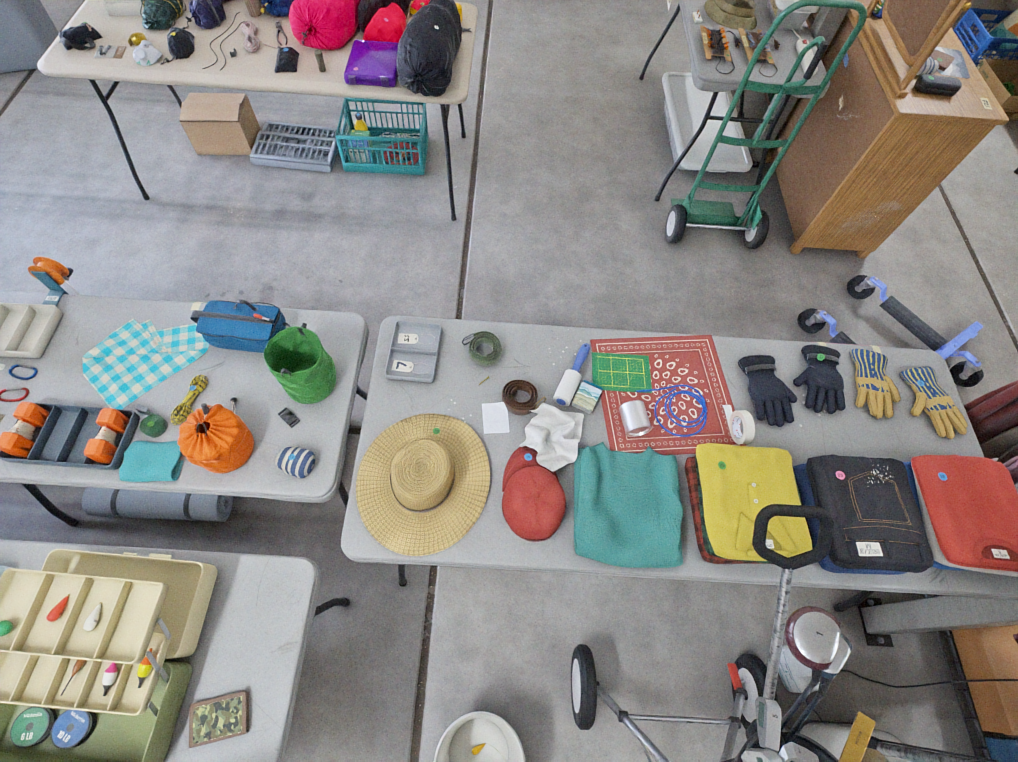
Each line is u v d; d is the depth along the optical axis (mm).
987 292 2825
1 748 1132
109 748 1143
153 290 2607
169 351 1607
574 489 1446
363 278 2695
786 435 1563
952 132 2218
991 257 2945
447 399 1572
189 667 1204
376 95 2252
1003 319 2752
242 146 3029
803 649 979
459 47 2407
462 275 2740
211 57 2296
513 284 2717
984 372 2584
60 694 1091
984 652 1814
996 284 2854
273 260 2725
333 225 2854
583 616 1993
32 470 1421
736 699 1753
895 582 1378
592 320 2632
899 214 2614
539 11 3921
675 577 1378
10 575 1107
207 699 1194
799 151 2861
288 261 2726
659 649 1951
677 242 2826
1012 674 1781
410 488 1329
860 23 1973
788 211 2933
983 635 1834
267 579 1318
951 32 2435
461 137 3225
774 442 1551
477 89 3457
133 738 1153
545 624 1975
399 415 1541
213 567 1273
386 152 3097
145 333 1631
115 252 2707
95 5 2443
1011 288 2845
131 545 2044
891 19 2292
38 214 2804
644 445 1529
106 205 2853
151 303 1687
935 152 2304
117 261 2681
